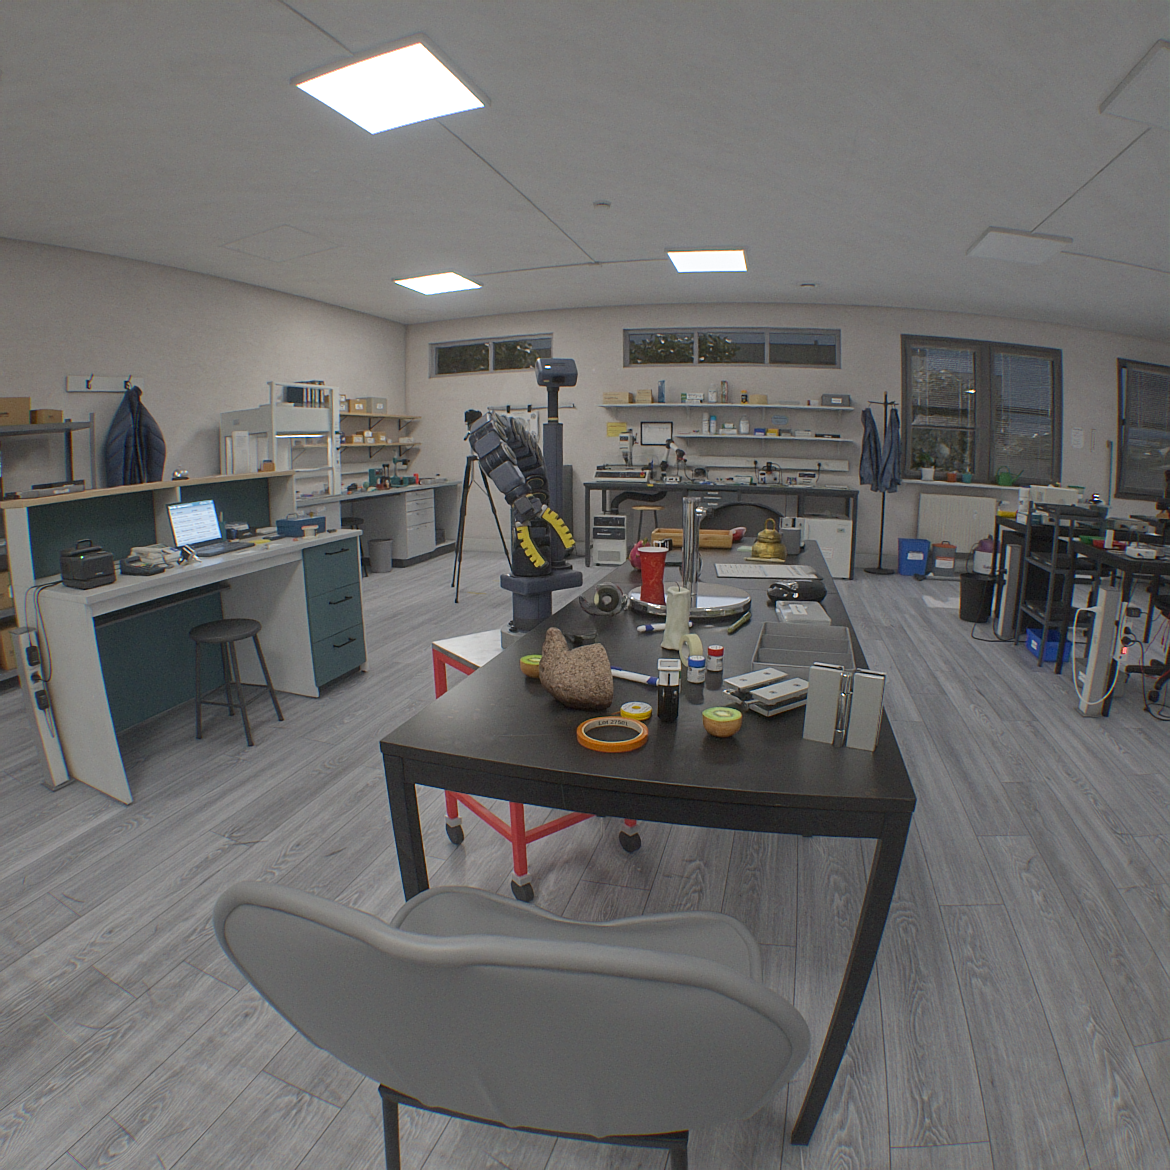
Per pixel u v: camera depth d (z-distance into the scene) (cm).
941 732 247.2
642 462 664.9
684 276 526.4
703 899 155.6
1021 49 143.9
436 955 30.2
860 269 463.3
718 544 248.5
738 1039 35.2
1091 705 245.4
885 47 166.5
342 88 194.4
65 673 174.5
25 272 261.5
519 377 686.6
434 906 83.2
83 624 165.6
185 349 408.1
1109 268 341.4
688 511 152.2
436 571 608.9
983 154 233.1
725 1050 35.7
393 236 396.4
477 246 434.8
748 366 631.3
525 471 142.7
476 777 80.1
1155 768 189.8
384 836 181.7
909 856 166.0
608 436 673.8
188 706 267.7
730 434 626.3
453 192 327.7
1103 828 160.8
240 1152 70.4
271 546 261.4
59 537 199.4
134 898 133.4
